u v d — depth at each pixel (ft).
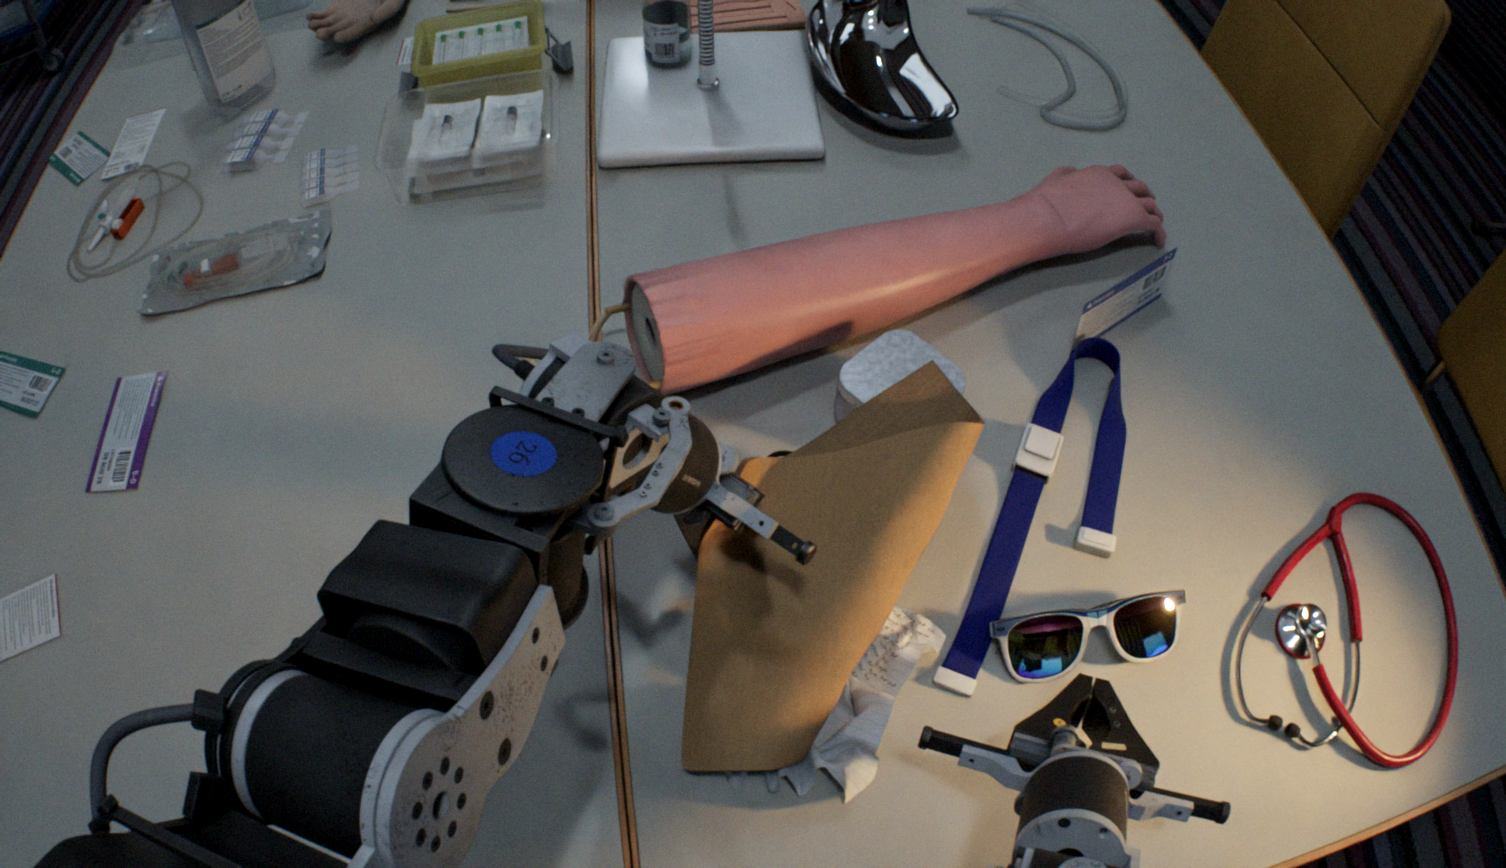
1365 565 2.262
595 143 3.188
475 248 2.902
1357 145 3.465
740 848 1.912
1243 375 2.632
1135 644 2.093
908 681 2.129
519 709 1.107
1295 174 3.904
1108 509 2.372
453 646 1.068
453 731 0.969
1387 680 2.067
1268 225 3.016
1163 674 2.118
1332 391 2.602
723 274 2.425
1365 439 2.501
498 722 1.061
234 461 2.453
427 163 3.005
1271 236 2.984
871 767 2.003
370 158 3.179
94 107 3.548
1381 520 2.341
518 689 1.102
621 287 2.801
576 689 2.115
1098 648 2.163
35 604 2.156
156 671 2.085
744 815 1.954
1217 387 2.605
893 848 1.908
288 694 0.961
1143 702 2.080
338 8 3.576
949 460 2.086
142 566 2.254
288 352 2.674
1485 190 7.109
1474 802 4.022
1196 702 2.073
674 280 2.396
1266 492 2.402
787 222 2.956
